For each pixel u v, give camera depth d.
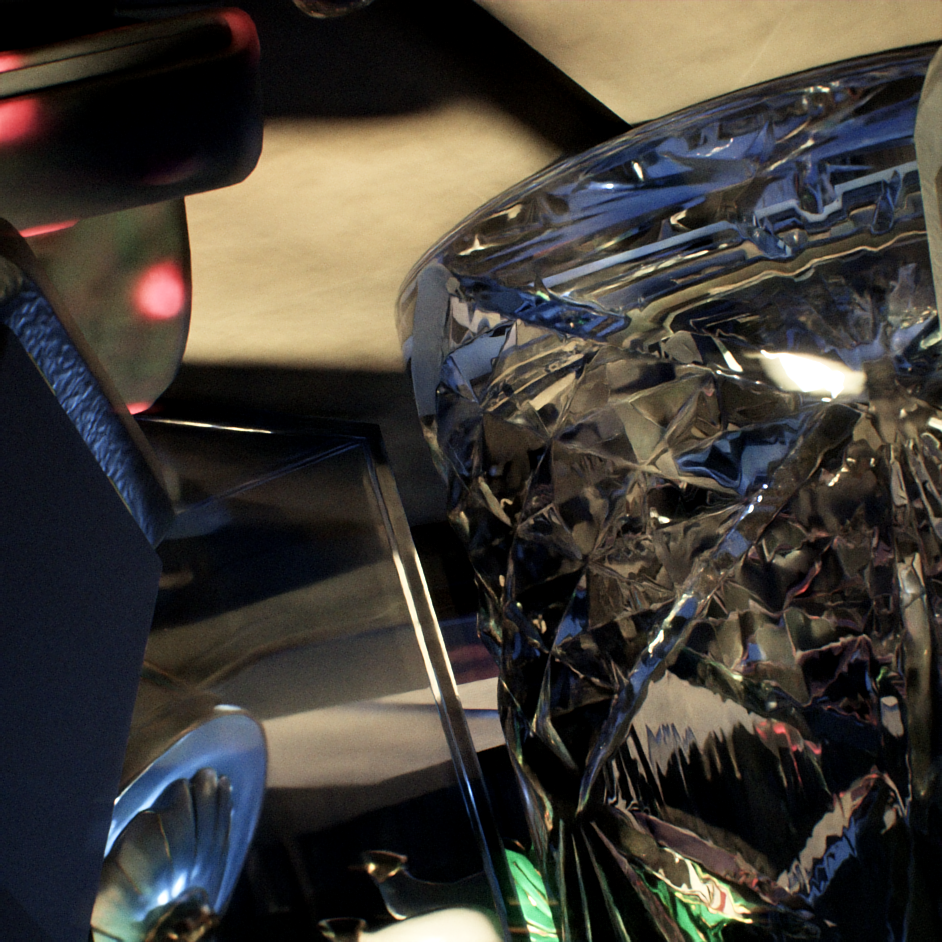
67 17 0.131
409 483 0.332
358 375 0.268
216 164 0.122
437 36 0.188
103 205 0.124
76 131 0.117
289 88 0.181
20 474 0.095
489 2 0.178
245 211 0.206
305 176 0.201
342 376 0.267
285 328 0.243
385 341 0.258
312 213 0.211
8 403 0.095
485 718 0.668
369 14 0.176
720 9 0.189
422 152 0.203
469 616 0.363
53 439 0.099
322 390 0.271
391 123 0.194
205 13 0.117
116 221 0.147
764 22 0.195
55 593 0.098
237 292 0.227
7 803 0.092
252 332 0.241
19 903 0.093
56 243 0.145
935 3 0.201
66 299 0.147
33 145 0.117
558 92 0.219
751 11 0.191
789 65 0.206
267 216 0.208
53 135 0.117
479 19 0.202
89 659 0.101
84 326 0.149
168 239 0.149
